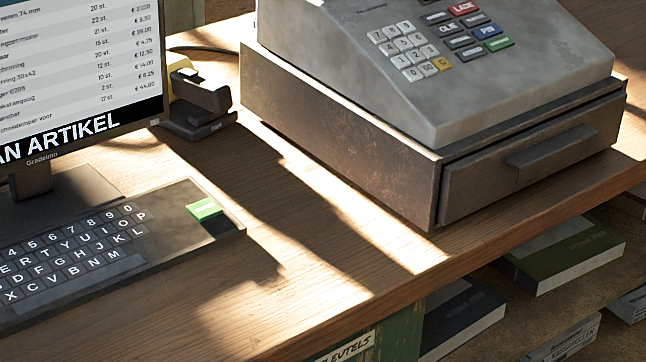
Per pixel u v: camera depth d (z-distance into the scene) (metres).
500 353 1.502
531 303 1.601
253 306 1.094
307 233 1.210
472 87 1.219
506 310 1.585
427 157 1.162
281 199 1.268
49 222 1.188
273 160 1.344
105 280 1.103
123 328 1.057
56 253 1.131
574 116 1.281
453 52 1.254
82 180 1.265
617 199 1.825
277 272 1.145
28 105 1.126
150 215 1.199
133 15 1.162
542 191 1.306
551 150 1.237
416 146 1.178
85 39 1.135
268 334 1.058
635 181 1.391
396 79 1.194
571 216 1.319
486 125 1.217
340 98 1.269
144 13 1.170
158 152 1.350
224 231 1.186
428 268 1.162
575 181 1.329
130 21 1.163
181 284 1.121
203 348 1.036
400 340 1.217
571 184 1.323
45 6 1.085
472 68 1.242
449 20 1.295
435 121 1.163
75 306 1.081
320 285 1.129
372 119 1.228
